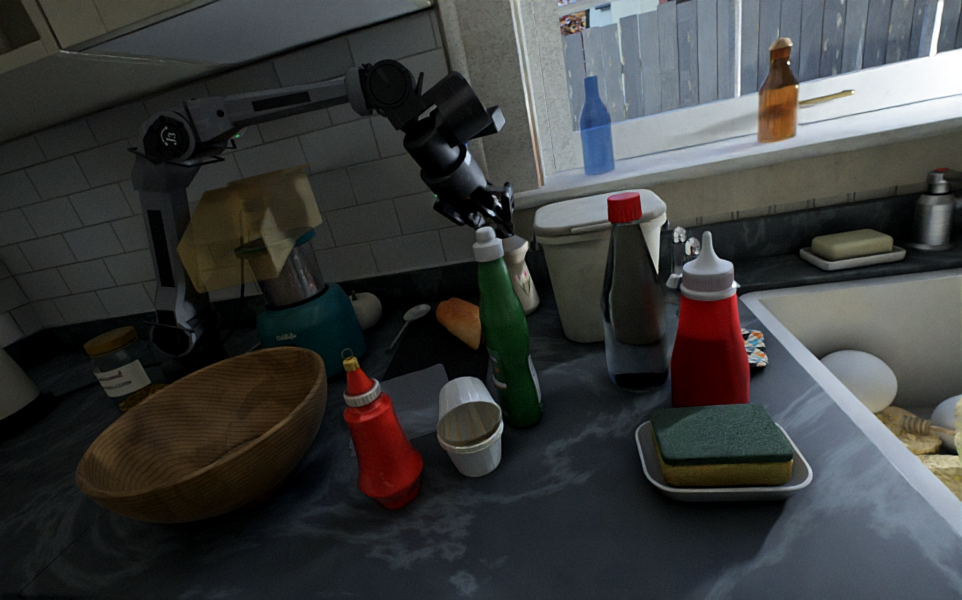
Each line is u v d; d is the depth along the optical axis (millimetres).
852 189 715
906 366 667
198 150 548
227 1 484
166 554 441
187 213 620
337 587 367
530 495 409
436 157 556
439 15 717
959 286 609
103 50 542
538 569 343
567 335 648
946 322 631
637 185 731
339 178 853
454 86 525
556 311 747
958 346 641
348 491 466
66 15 493
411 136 559
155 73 704
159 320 625
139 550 454
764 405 448
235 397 591
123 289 1067
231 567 409
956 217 687
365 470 412
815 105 776
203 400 577
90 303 1105
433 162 561
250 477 407
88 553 467
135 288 1059
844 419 410
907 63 729
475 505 413
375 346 778
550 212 631
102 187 957
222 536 447
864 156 694
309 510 453
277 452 420
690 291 402
